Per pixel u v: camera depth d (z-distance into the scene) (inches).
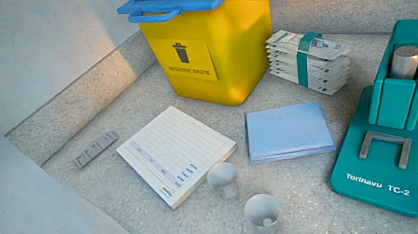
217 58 18.11
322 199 14.01
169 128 21.03
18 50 20.80
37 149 22.79
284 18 26.32
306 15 24.93
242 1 17.61
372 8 21.60
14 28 20.32
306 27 25.74
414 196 12.23
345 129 16.72
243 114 20.46
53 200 25.46
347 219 12.96
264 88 21.94
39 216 24.70
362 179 13.49
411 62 10.11
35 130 22.36
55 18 22.45
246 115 19.24
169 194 16.48
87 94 25.40
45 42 22.20
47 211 25.21
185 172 17.36
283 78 22.13
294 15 25.55
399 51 10.35
